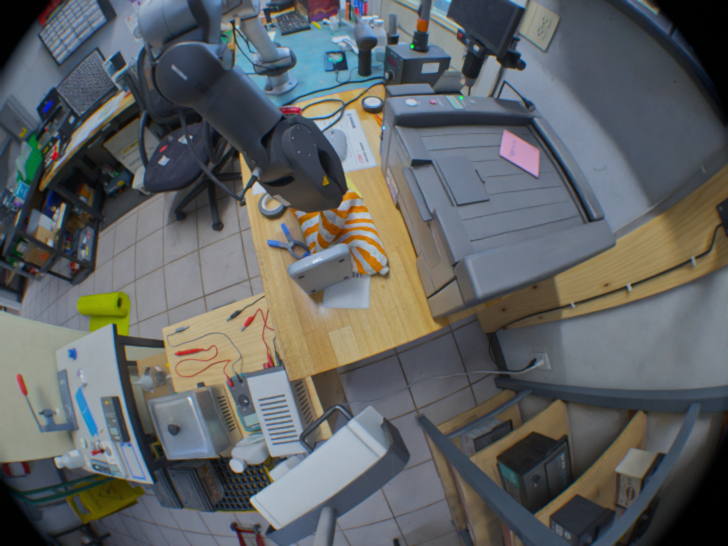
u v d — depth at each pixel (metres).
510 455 0.546
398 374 1.146
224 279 1.292
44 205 0.898
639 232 0.282
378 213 0.481
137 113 1.209
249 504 0.841
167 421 0.419
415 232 0.402
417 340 1.188
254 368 0.607
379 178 0.504
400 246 0.461
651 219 0.248
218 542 0.805
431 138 0.338
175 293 1.275
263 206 0.474
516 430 0.611
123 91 0.819
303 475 0.151
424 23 0.373
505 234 0.293
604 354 0.448
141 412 0.740
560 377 0.659
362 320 0.426
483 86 0.586
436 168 0.322
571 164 0.298
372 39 0.473
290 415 0.439
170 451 0.397
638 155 0.229
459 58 0.643
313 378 0.632
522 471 0.437
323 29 0.765
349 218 0.468
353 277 0.446
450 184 0.309
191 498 0.666
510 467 0.491
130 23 0.553
